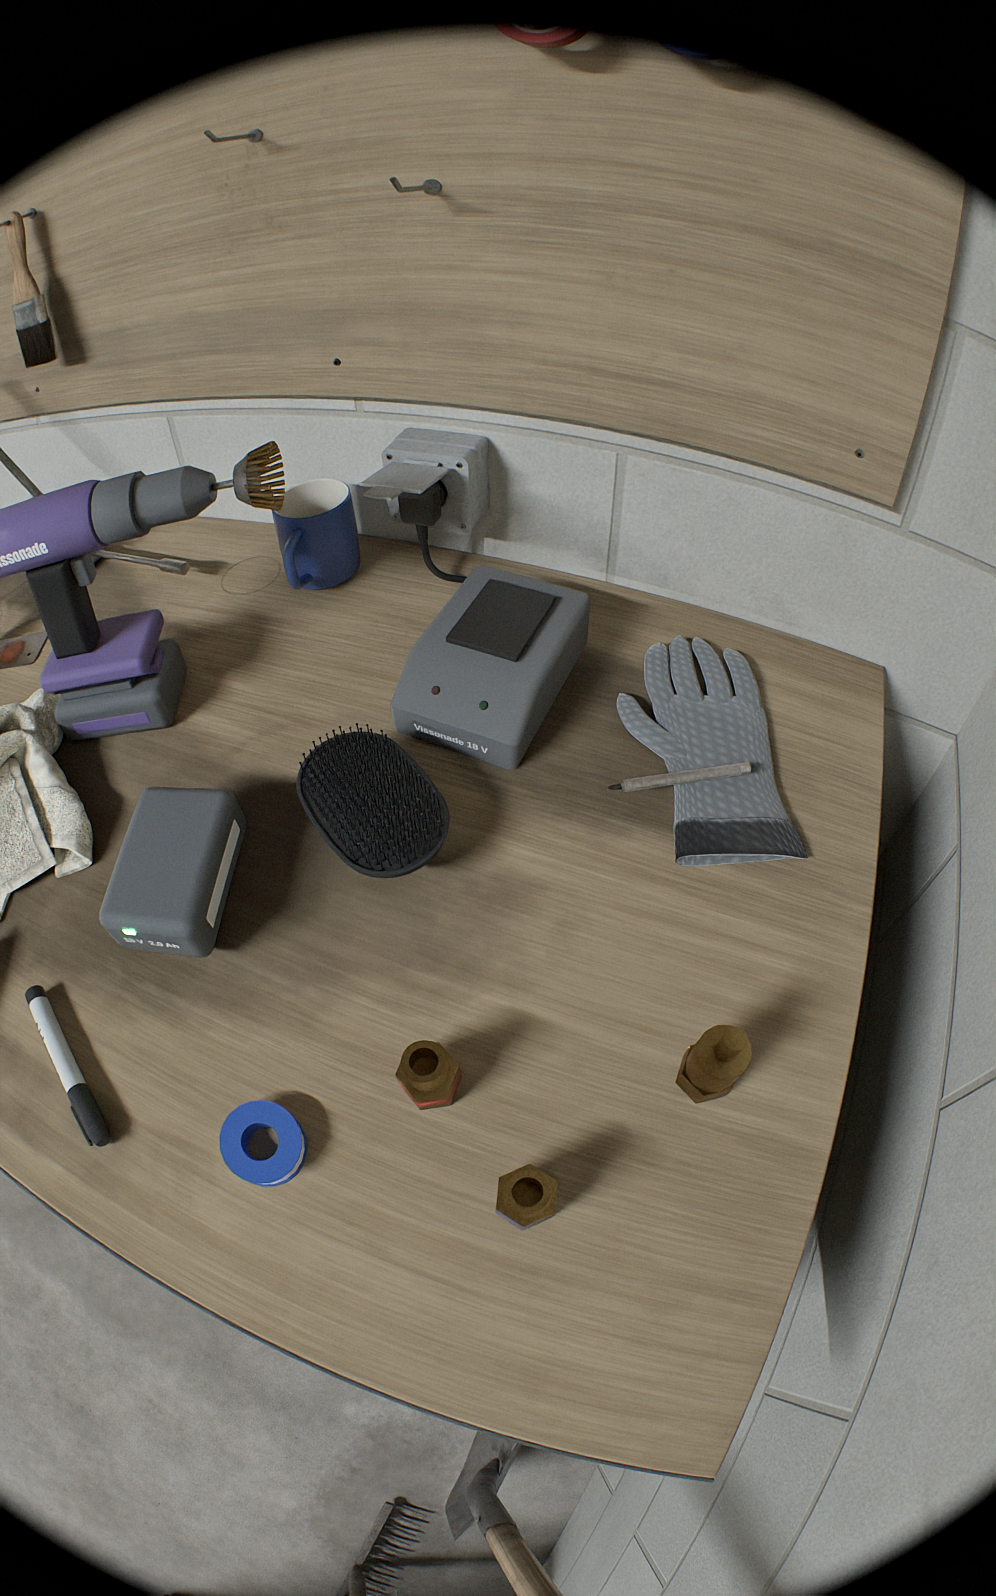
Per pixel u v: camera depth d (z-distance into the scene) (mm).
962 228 279
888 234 307
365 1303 382
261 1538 828
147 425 713
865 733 602
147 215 443
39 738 571
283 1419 988
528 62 274
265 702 634
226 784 587
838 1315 480
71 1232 1160
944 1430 247
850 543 565
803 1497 336
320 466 707
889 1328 387
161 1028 478
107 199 423
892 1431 297
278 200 425
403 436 621
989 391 383
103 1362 1015
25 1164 418
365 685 639
